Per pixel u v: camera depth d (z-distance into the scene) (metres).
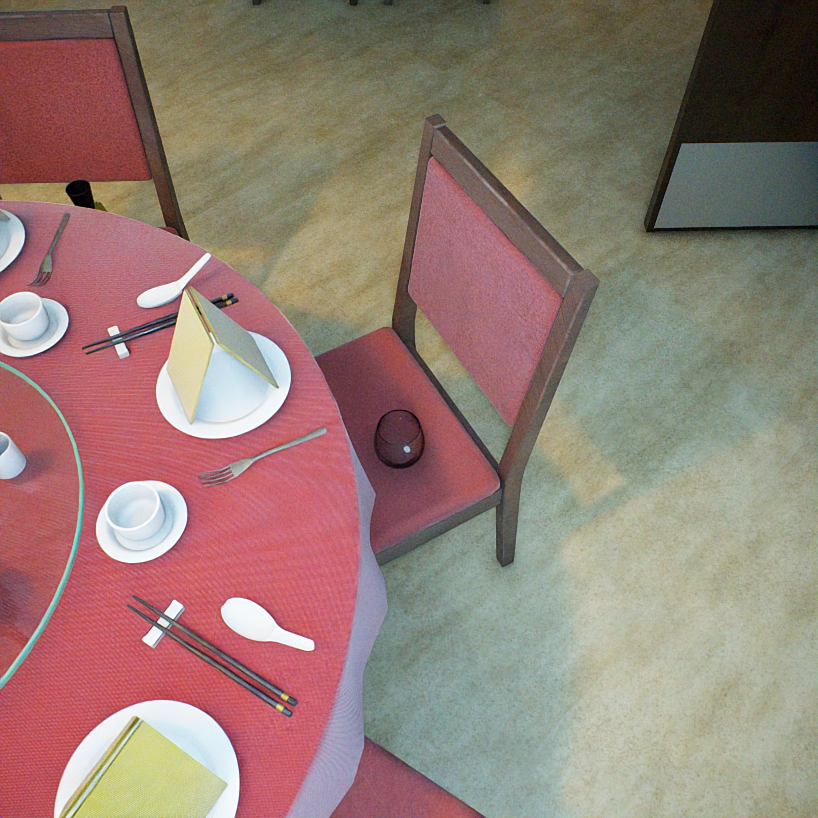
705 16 3.137
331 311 2.252
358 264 2.358
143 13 3.198
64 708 0.907
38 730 0.893
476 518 1.871
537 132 2.714
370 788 1.120
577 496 1.902
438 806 1.106
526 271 1.147
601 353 2.153
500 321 1.253
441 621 1.728
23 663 0.937
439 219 1.318
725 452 1.968
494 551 1.822
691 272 2.324
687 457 1.961
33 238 1.358
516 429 1.324
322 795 0.936
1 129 1.630
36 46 1.506
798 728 1.590
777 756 1.560
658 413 2.037
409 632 1.715
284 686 0.919
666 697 1.629
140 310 1.259
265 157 2.653
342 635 0.953
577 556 1.812
